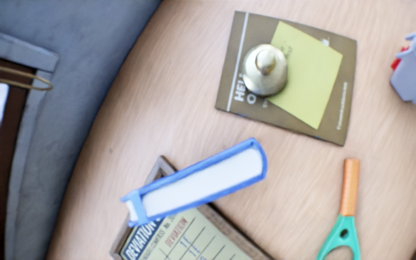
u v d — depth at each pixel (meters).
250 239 0.209
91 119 0.287
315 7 0.196
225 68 0.222
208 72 0.233
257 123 0.214
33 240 0.283
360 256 0.168
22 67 0.138
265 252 0.202
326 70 0.187
